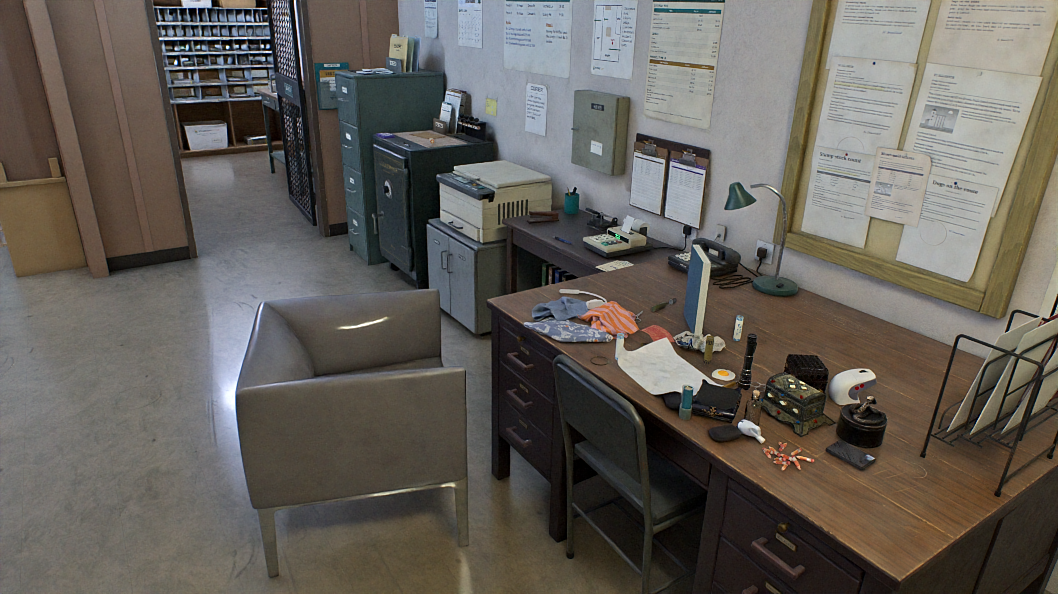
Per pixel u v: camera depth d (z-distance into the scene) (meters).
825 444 1.719
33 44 4.490
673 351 2.154
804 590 1.531
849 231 2.475
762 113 2.710
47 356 3.663
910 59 2.185
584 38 3.520
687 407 1.798
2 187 4.464
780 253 2.613
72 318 4.099
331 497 2.206
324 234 5.567
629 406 1.751
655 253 3.146
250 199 6.599
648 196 3.318
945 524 1.459
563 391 2.059
